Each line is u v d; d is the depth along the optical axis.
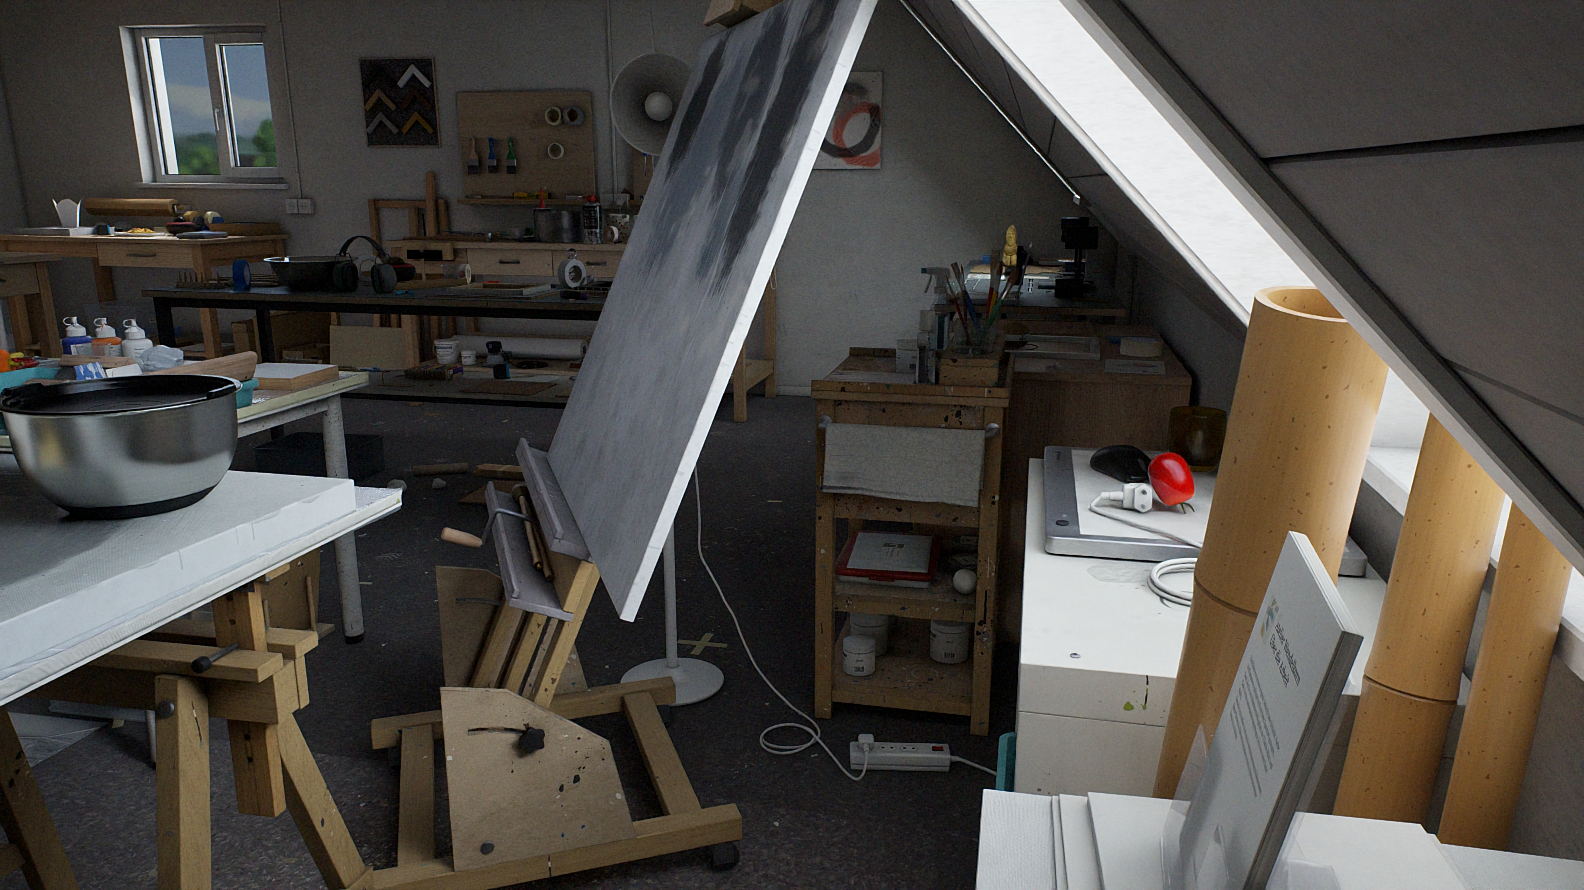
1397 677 0.886
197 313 7.079
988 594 2.376
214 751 2.401
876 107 5.838
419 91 6.381
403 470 4.703
